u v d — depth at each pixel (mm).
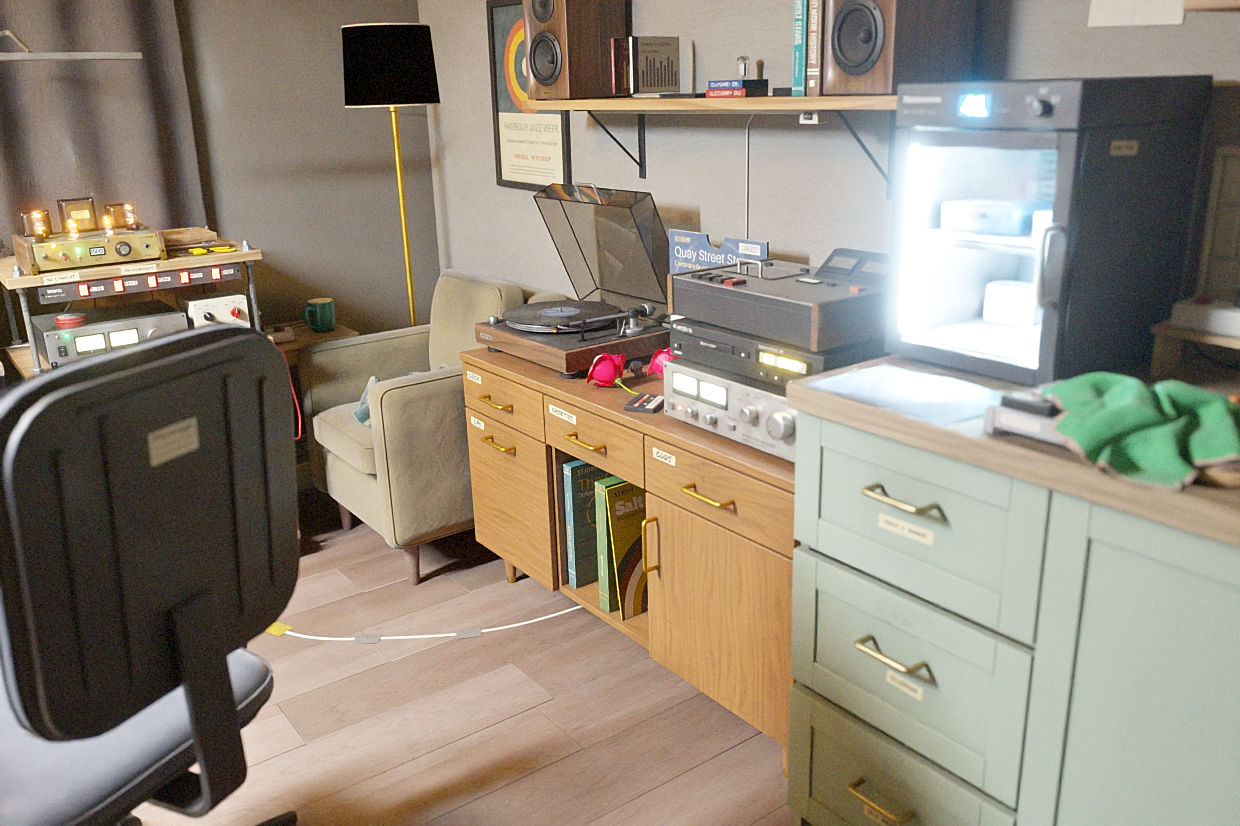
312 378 3020
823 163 2128
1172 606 1132
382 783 2026
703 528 1959
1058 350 1383
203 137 3100
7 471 1045
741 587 1902
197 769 2086
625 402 2188
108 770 1341
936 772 1468
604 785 2000
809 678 1645
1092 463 1134
